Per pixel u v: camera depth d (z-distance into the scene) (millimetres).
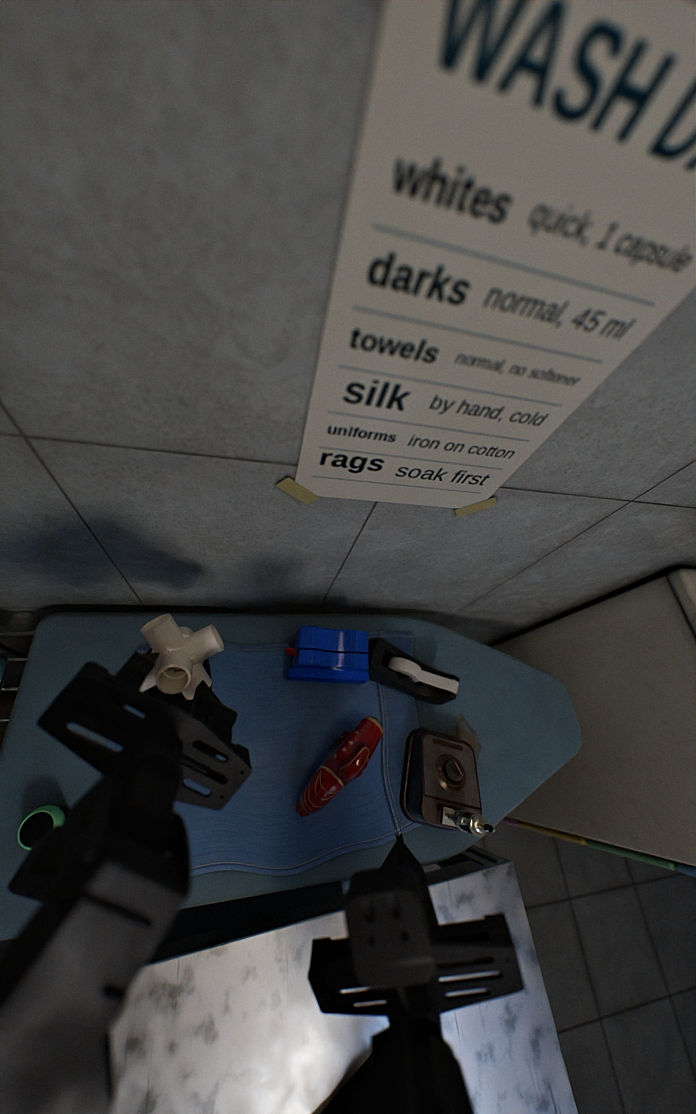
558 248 192
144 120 144
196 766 295
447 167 161
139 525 398
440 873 544
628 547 539
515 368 254
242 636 607
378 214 174
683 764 586
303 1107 393
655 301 220
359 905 218
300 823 514
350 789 547
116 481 332
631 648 673
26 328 210
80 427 275
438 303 212
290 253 187
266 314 213
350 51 133
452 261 194
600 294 214
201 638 377
